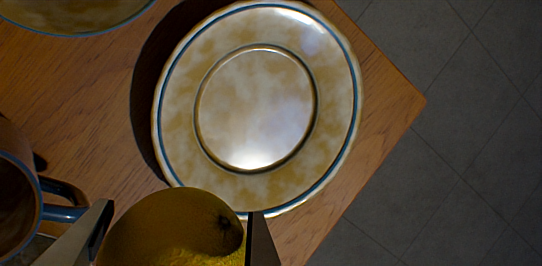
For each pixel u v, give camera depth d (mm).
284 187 525
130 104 456
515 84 1676
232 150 502
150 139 472
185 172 476
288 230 558
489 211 1788
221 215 231
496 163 1739
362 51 534
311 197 532
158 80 438
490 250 1844
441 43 1517
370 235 1607
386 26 1428
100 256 243
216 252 223
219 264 224
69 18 377
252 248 217
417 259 1715
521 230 1881
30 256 408
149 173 480
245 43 474
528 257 1939
